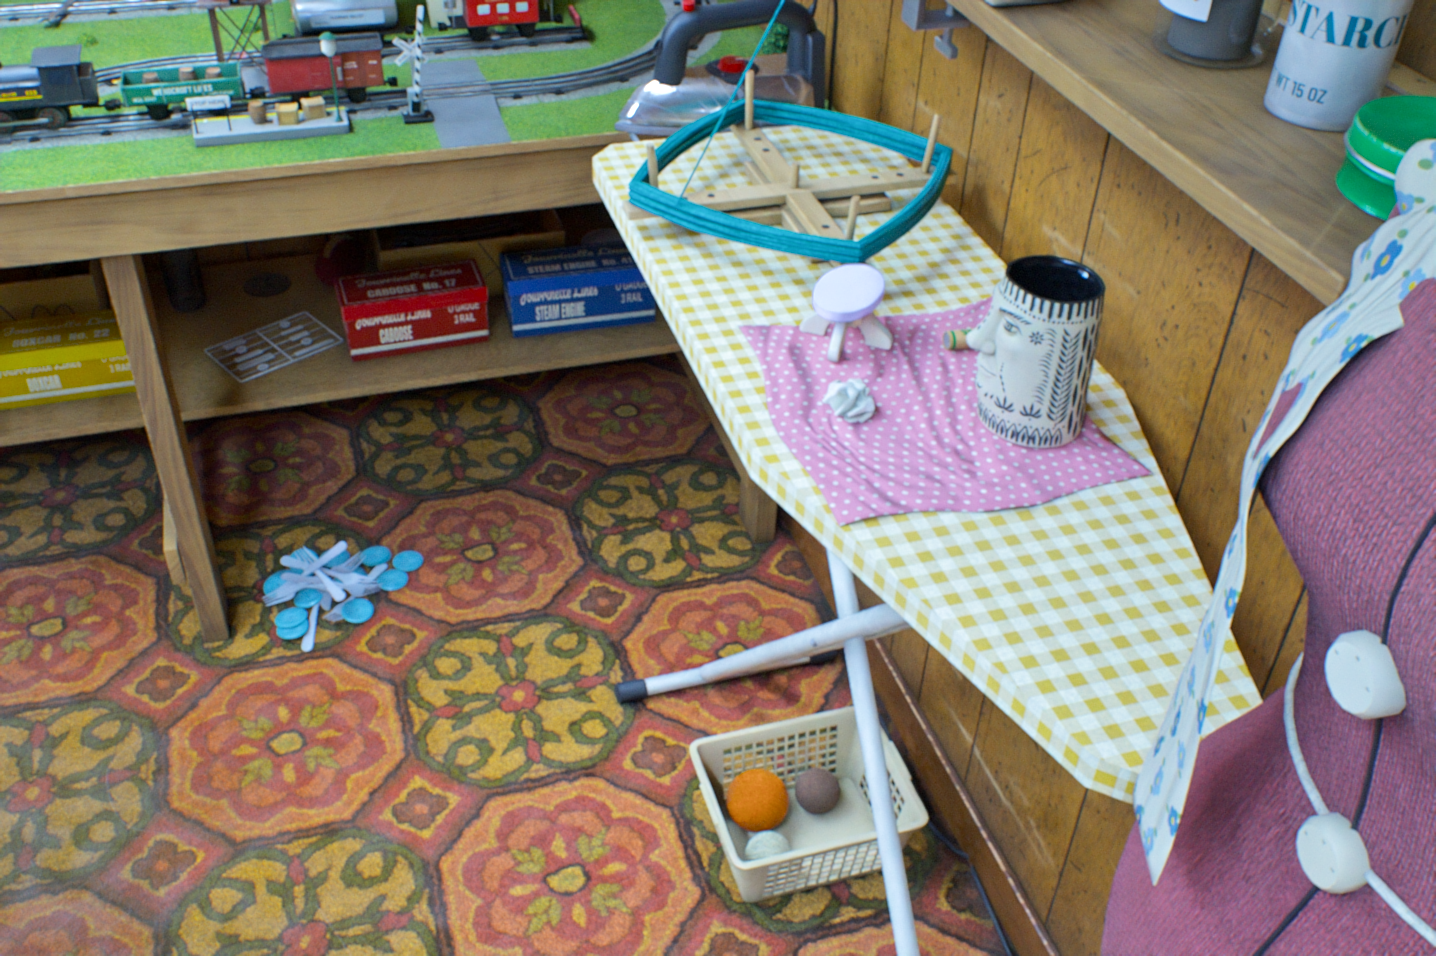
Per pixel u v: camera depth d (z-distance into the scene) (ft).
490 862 6.104
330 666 7.003
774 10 5.454
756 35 6.935
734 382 4.125
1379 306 1.726
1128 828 4.849
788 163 5.326
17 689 6.809
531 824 6.273
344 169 5.701
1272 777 2.214
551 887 6.012
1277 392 1.980
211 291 8.482
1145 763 2.299
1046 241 4.749
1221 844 2.288
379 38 5.924
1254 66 3.083
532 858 6.128
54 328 7.464
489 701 6.853
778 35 6.115
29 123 5.648
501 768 6.522
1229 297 3.844
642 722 6.779
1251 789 2.263
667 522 7.991
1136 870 2.524
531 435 8.613
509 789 6.426
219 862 6.055
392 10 6.423
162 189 5.557
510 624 7.286
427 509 8.010
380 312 7.774
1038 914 5.665
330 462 8.328
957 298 4.560
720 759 6.251
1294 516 1.785
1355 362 1.726
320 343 8.052
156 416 6.232
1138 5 3.377
